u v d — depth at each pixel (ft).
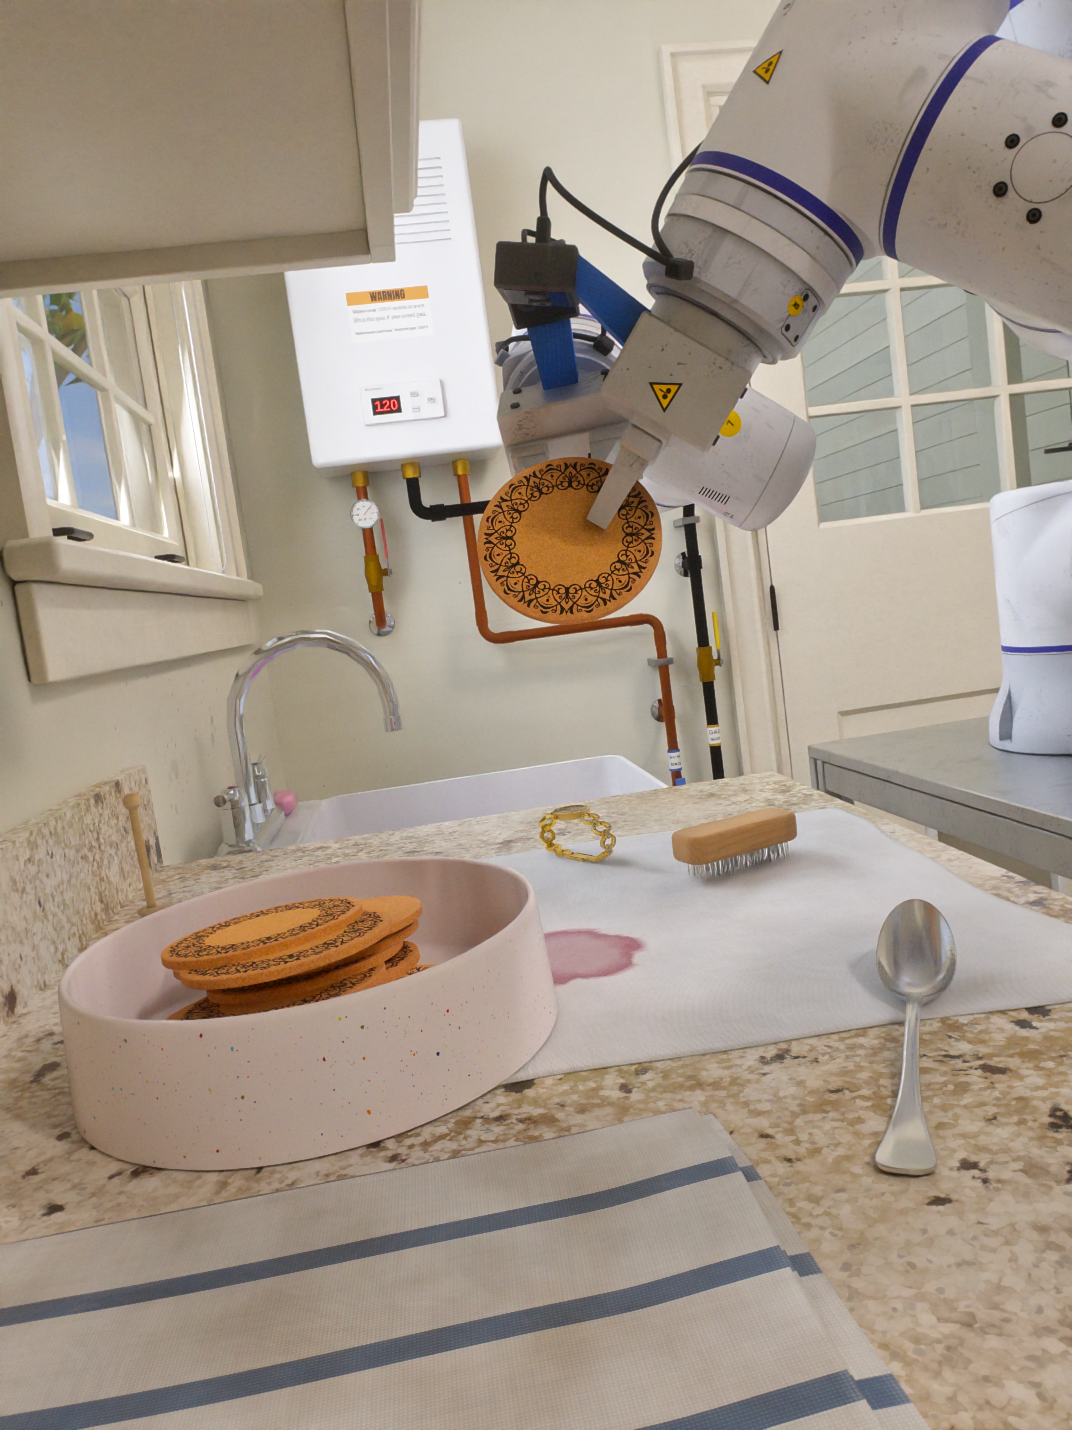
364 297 6.213
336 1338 0.986
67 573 2.608
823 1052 1.474
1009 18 2.877
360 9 1.511
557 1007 1.729
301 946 1.574
